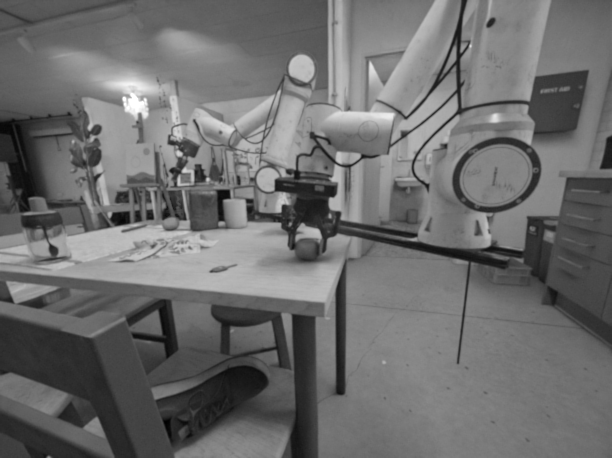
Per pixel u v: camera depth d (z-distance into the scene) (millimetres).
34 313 214
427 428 965
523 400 1073
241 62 3708
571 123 2077
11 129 6618
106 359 181
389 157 4425
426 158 4651
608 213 1341
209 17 2669
